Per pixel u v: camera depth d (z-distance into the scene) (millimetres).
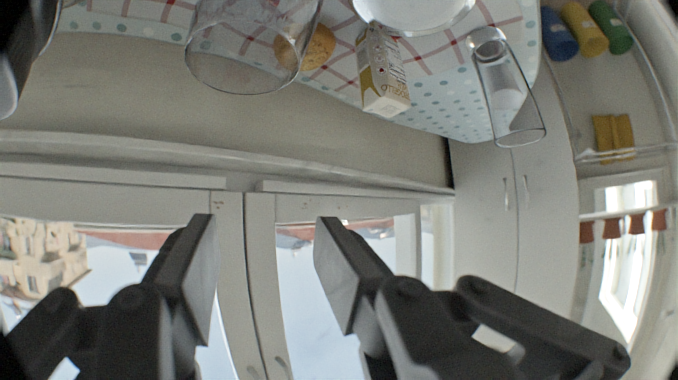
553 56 665
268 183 321
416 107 397
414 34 151
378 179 472
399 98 184
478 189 845
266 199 320
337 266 54
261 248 304
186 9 118
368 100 189
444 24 133
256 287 287
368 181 497
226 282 254
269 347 279
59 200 84
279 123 351
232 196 280
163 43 189
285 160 299
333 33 193
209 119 259
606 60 420
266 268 305
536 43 159
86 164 132
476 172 854
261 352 271
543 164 631
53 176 75
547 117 603
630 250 363
